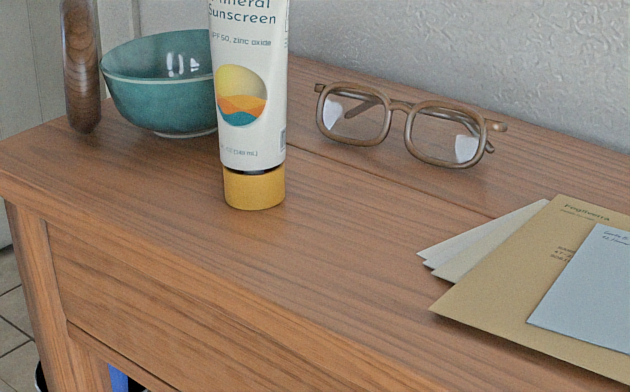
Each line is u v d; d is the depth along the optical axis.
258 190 0.505
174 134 0.587
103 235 0.510
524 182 0.553
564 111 0.633
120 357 0.622
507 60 0.640
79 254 0.581
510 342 0.419
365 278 0.458
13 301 1.830
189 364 0.557
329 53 0.742
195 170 0.554
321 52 0.747
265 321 0.449
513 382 0.396
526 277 0.456
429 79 0.693
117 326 0.594
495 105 0.668
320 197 0.527
